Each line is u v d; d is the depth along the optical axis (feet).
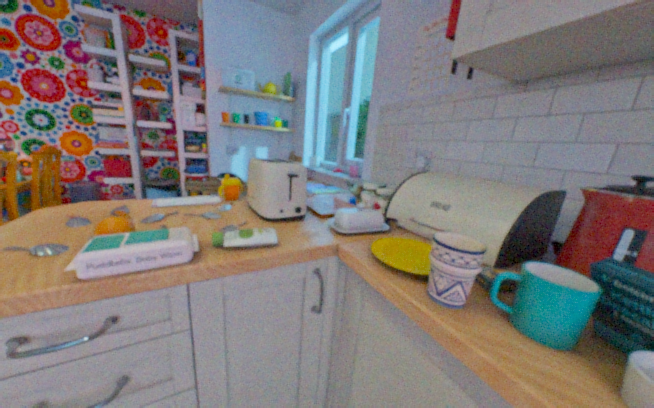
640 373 0.787
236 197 3.211
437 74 3.239
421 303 1.303
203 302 1.741
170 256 1.478
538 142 2.311
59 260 1.478
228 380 2.057
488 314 1.251
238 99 7.387
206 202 2.985
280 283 2.046
